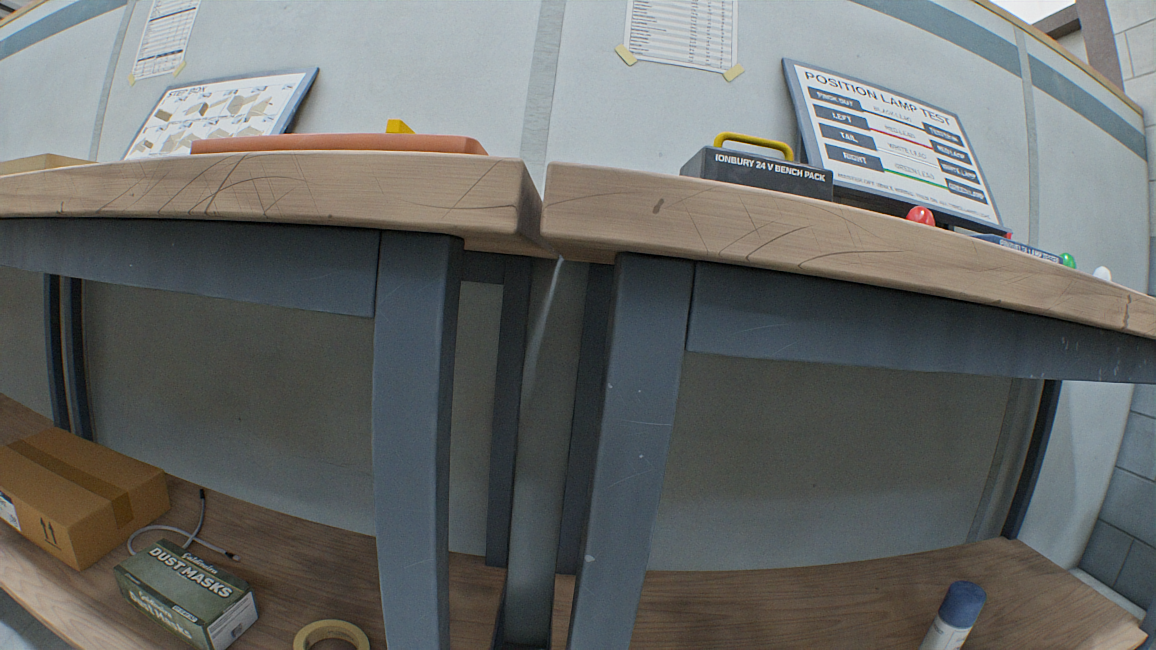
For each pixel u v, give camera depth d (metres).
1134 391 0.863
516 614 0.887
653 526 0.260
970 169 0.719
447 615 0.298
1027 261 0.207
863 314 0.250
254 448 0.852
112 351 0.831
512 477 0.777
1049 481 0.885
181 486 0.777
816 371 0.844
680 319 0.249
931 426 0.859
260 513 0.784
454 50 0.787
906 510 0.877
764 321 0.249
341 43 0.781
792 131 0.804
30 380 0.838
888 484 0.869
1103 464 0.889
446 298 0.253
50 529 0.402
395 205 0.203
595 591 0.264
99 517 0.484
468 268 0.753
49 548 0.404
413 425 0.253
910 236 0.206
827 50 0.788
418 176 0.202
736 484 0.862
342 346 0.833
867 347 0.251
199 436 0.850
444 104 0.796
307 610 0.563
